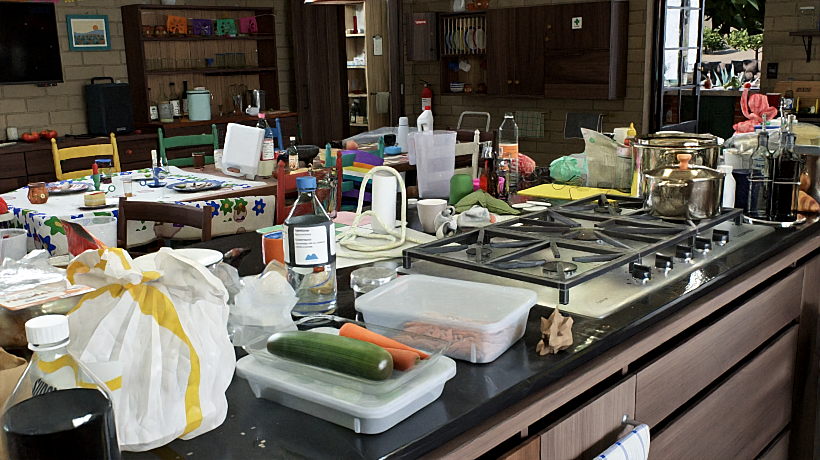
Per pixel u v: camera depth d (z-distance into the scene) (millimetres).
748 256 1799
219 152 4471
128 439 907
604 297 1523
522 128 7501
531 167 2921
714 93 8479
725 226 2081
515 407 1137
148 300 955
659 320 1476
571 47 6739
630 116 6800
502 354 1264
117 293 972
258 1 6890
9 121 5522
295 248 1378
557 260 1797
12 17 5372
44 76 5577
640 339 1385
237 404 1110
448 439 1045
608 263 1597
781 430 2135
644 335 1404
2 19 5328
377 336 1136
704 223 1926
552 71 6910
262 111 6662
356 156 4007
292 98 7299
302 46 6951
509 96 7270
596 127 6960
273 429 1033
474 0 7719
